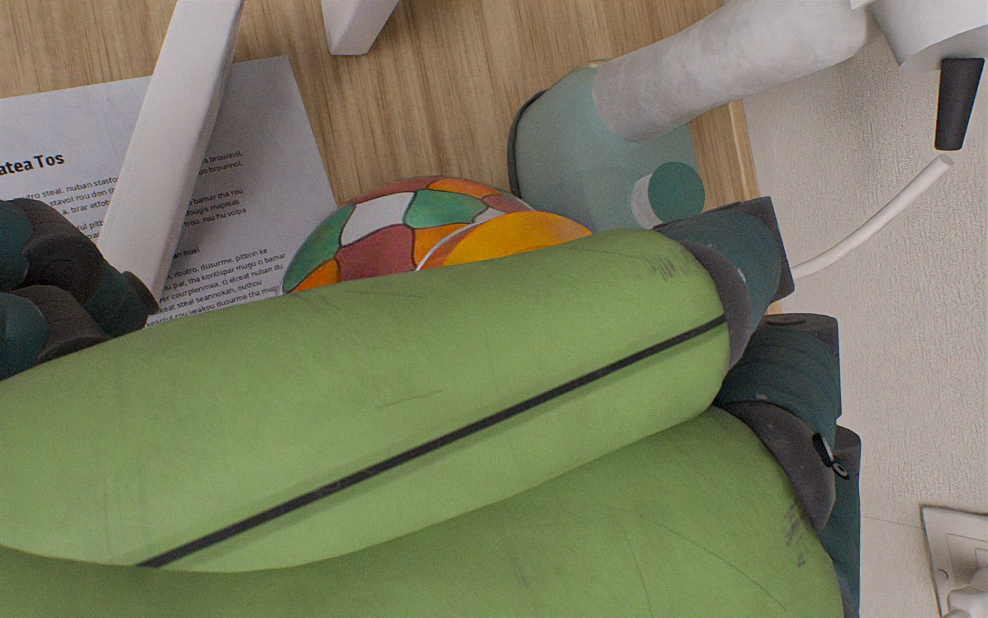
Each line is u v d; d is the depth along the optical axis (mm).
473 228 243
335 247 286
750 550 59
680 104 323
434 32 402
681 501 58
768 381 84
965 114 225
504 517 52
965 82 222
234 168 351
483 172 409
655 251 63
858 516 105
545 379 53
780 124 423
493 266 60
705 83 302
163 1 343
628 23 460
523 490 54
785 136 422
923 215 357
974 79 221
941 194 347
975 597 328
